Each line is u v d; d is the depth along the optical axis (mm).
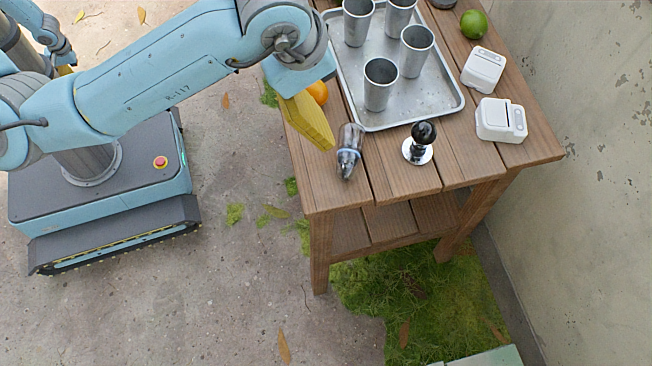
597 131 931
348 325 1465
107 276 1503
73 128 483
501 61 985
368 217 1300
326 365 1403
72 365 1367
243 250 1570
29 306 1444
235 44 424
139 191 1417
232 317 1459
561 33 981
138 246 1544
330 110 933
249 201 1663
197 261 1543
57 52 1368
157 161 1438
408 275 1549
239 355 1404
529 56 1104
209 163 1732
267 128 1824
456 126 929
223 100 1876
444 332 1469
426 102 953
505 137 898
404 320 1481
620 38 832
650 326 889
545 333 1265
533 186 1190
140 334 1420
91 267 1515
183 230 1581
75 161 1301
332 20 1058
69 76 487
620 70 845
